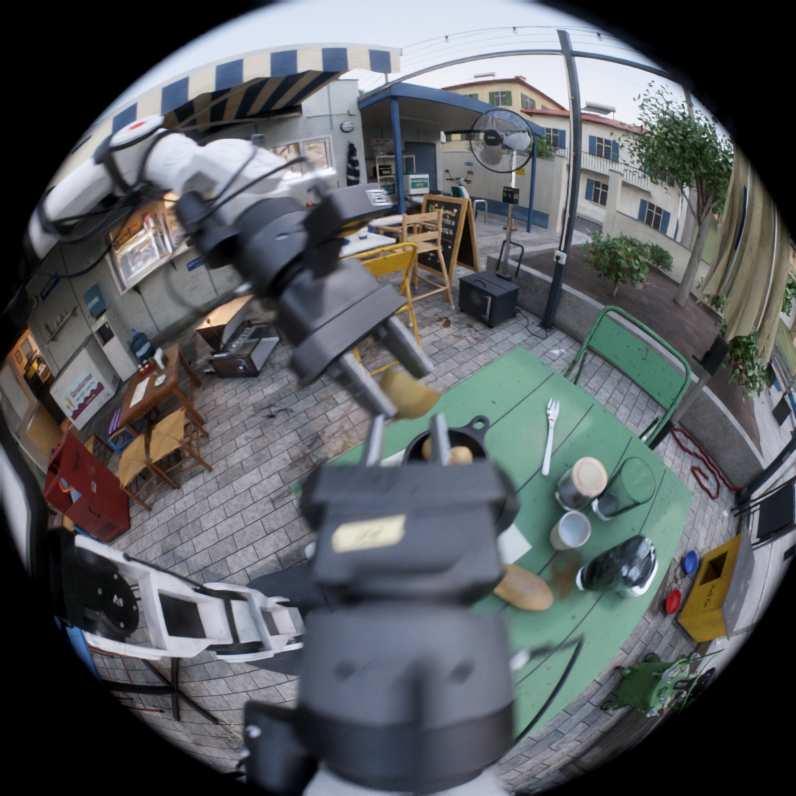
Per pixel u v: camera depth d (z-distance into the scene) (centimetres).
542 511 42.3
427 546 10.0
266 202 15.5
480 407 59.4
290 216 16.3
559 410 57.3
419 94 162.5
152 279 196.1
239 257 16.6
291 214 16.4
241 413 159.6
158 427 115.9
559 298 188.5
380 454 17.9
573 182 110.8
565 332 200.3
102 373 163.3
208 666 50.1
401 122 326.7
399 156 231.4
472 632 5.9
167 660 40.4
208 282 257.1
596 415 55.3
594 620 25.8
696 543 69.3
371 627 5.9
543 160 383.3
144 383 124.1
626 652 46.5
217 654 25.1
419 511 11.5
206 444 143.0
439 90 163.9
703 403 103.3
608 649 20.4
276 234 15.9
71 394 124.9
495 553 9.4
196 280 243.5
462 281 200.9
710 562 52.0
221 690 41.3
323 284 18.7
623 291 211.0
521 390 62.1
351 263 20.7
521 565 36.2
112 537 80.6
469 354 185.0
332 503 11.9
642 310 184.9
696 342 146.9
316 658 5.3
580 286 203.1
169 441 108.7
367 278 21.2
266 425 152.0
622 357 73.9
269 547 102.8
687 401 75.2
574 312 182.8
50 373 126.4
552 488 45.0
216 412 161.4
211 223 14.2
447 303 234.6
